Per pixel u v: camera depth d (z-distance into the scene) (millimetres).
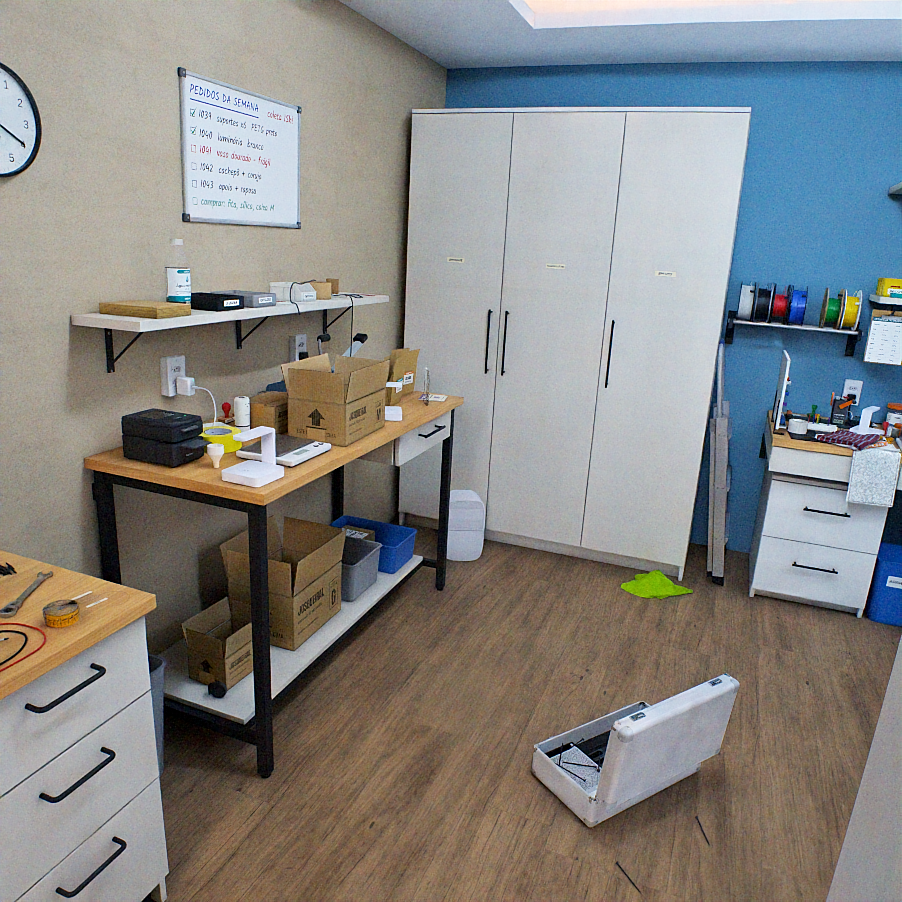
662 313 3176
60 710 1256
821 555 3149
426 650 2756
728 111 2888
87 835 1356
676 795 2064
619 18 2878
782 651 2868
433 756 2180
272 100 2475
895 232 3232
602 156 3108
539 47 3287
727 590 3382
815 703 2531
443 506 3124
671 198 3048
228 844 1811
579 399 3408
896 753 348
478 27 3033
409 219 3499
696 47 3118
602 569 3543
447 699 2463
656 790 2056
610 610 3139
